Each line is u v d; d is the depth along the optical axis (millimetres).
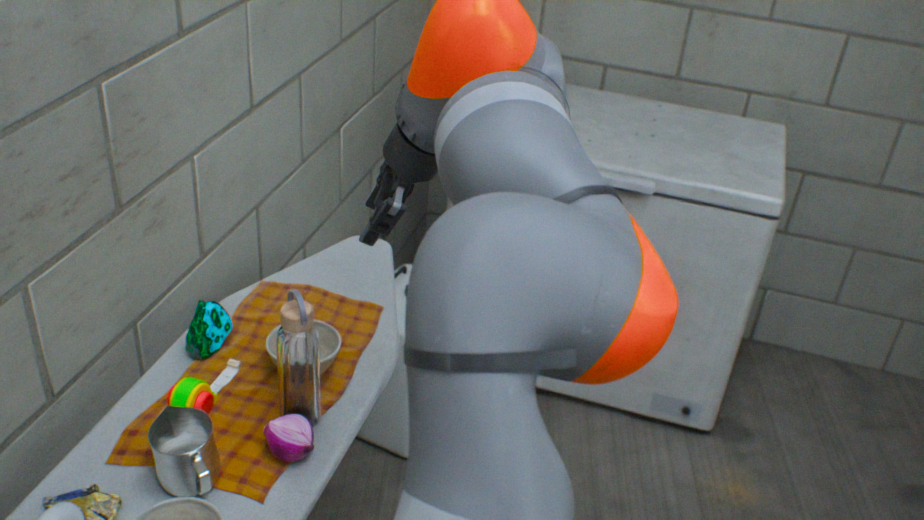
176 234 1669
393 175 1132
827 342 3159
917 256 2908
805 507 2595
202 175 1709
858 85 2689
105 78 1368
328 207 2376
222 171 1780
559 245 664
